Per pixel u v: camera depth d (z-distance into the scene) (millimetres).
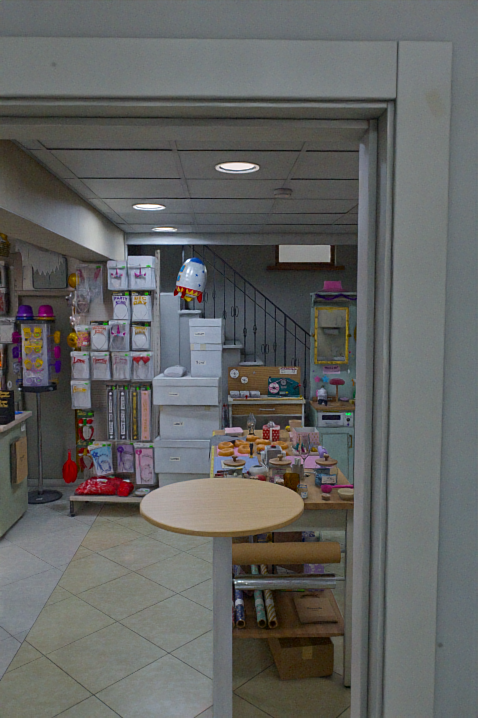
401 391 761
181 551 4304
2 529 4458
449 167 752
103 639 3160
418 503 775
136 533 4651
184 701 2660
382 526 789
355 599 931
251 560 2656
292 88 725
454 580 799
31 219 2841
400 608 787
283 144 2661
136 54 716
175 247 6769
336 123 785
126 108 743
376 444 802
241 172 3157
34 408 5819
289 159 2913
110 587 3750
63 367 5793
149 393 5079
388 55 725
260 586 2680
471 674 811
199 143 2638
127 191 3708
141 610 3466
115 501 5425
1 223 2897
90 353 5143
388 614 787
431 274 750
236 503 2144
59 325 5757
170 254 6774
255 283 6831
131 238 5706
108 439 5318
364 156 862
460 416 780
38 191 2952
